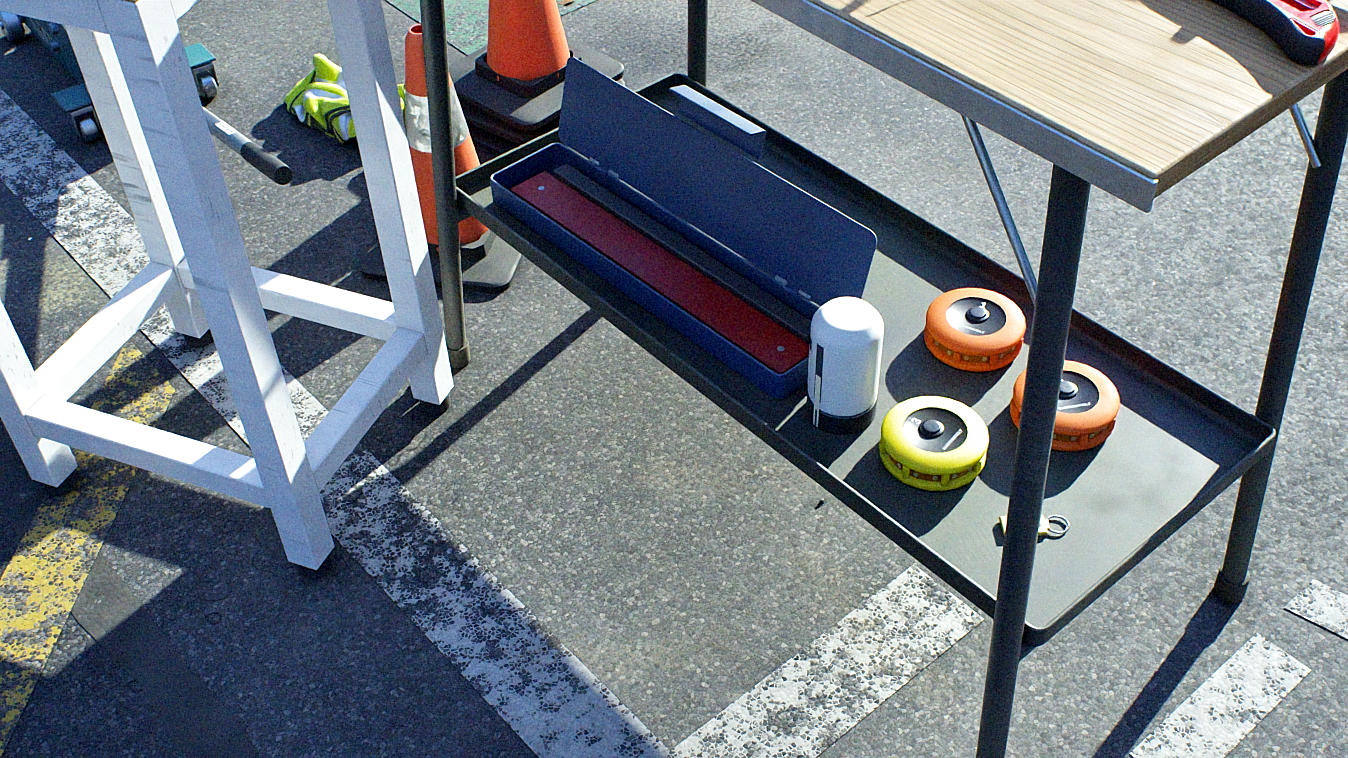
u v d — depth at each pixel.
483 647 1.507
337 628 1.529
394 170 1.500
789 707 1.447
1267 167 2.085
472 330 1.865
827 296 1.452
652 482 1.669
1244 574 1.505
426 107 1.818
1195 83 0.857
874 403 1.381
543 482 1.673
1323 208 1.193
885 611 1.530
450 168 1.596
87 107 2.145
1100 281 1.911
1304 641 1.494
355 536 1.618
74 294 1.931
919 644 1.498
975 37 0.899
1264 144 2.126
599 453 1.704
